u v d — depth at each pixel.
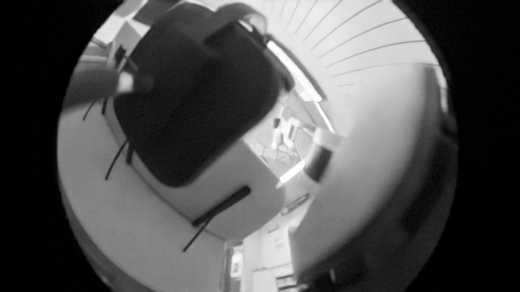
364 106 0.110
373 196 0.069
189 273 0.421
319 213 0.141
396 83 0.053
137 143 0.204
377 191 0.066
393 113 0.061
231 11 0.101
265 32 0.200
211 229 0.846
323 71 0.919
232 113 0.192
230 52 0.149
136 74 0.122
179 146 0.212
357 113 0.122
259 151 0.936
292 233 0.221
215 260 0.667
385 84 0.073
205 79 0.166
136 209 0.451
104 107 0.349
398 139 0.054
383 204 0.056
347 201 0.099
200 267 0.524
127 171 0.527
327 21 0.337
